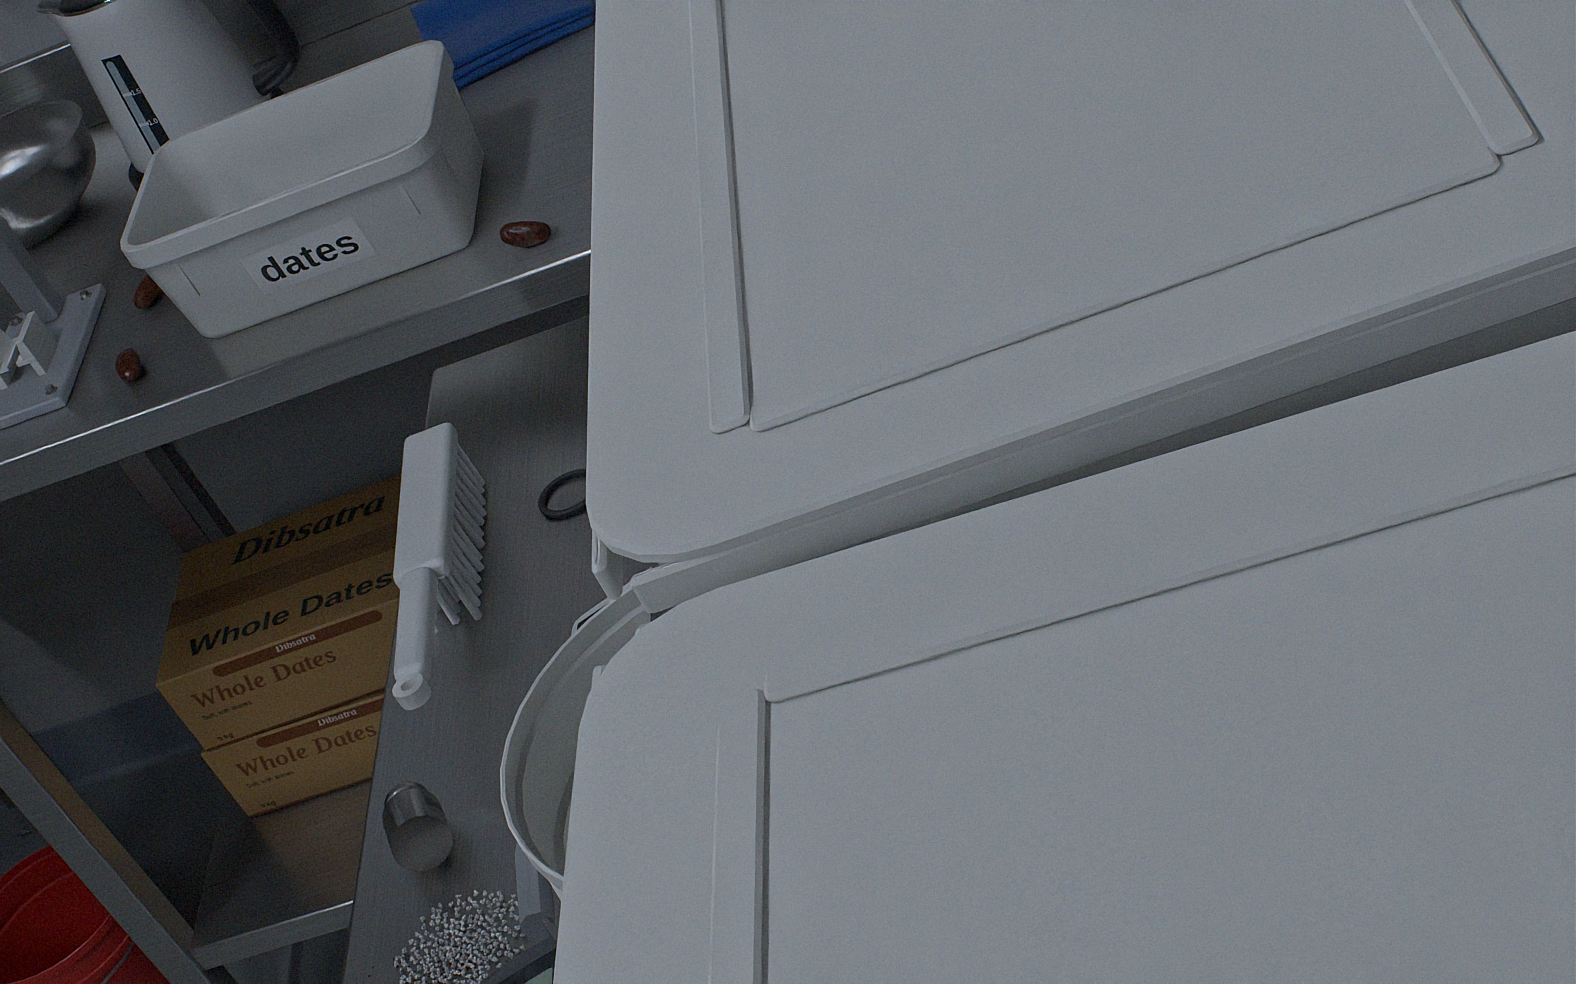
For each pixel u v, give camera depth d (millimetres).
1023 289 444
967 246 462
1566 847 305
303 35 2578
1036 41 512
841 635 389
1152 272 429
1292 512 371
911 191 485
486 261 2064
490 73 2350
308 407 2904
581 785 386
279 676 2577
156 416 2099
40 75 2597
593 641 1122
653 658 403
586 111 2209
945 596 387
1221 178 447
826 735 373
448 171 2064
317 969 2805
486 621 1669
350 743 2635
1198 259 427
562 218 2071
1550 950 294
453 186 2068
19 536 3011
